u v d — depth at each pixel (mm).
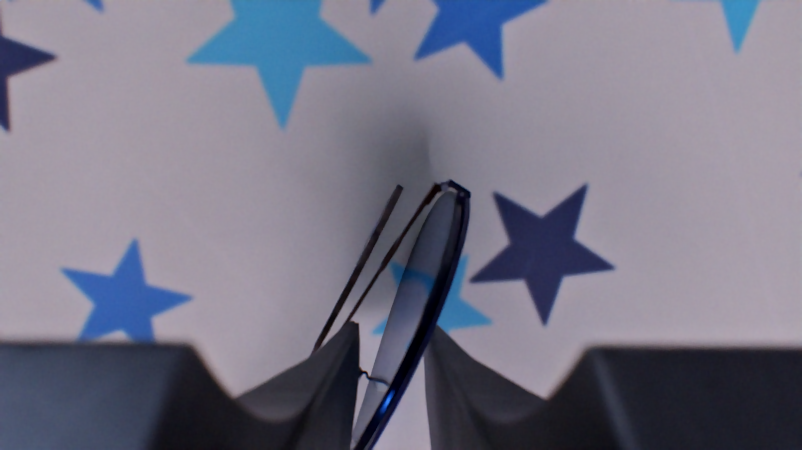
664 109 184
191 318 184
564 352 197
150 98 171
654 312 197
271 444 59
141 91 170
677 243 193
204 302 183
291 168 178
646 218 190
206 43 169
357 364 142
